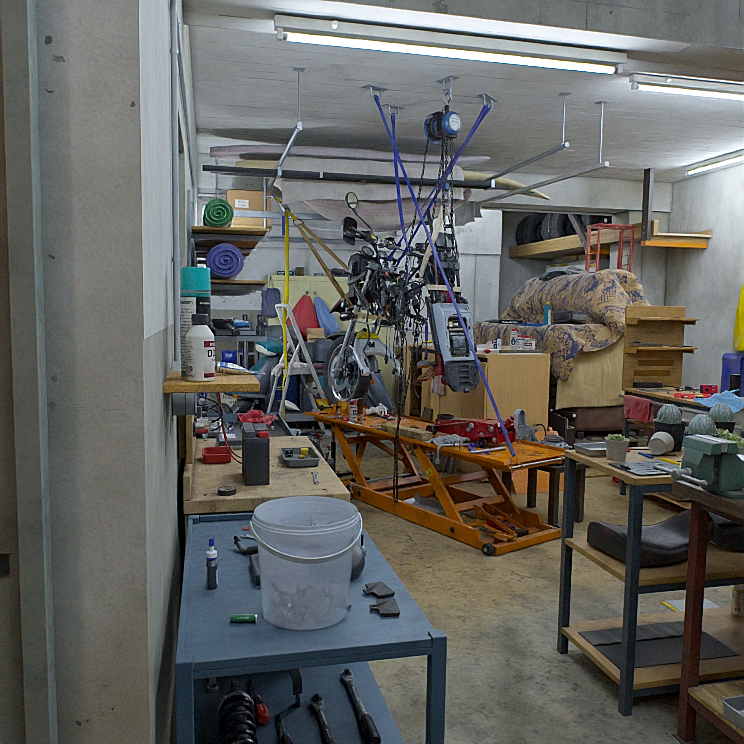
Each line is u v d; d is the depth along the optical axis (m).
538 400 5.727
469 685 2.610
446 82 4.455
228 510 1.959
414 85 4.539
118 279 0.936
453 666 2.748
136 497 0.968
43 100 0.895
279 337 7.767
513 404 5.657
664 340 5.331
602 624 2.869
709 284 7.263
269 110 5.163
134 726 0.998
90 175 0.916
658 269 7.928
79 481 0.949
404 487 5.485
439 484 4.396
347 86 4.571
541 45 2.932
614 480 5.714
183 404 1.711
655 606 3.330
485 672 2.705
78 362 0.934
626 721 2.391
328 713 1.571
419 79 4.417
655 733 2.325
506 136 5.844
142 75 0.957
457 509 4.365
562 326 5.924
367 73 4.314
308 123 5.516
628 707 2.420
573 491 2.792
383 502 4.834
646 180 7.098
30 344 0.878
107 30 0.904
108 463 0.956
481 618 3.178
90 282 0.928
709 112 5.047
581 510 4.622
